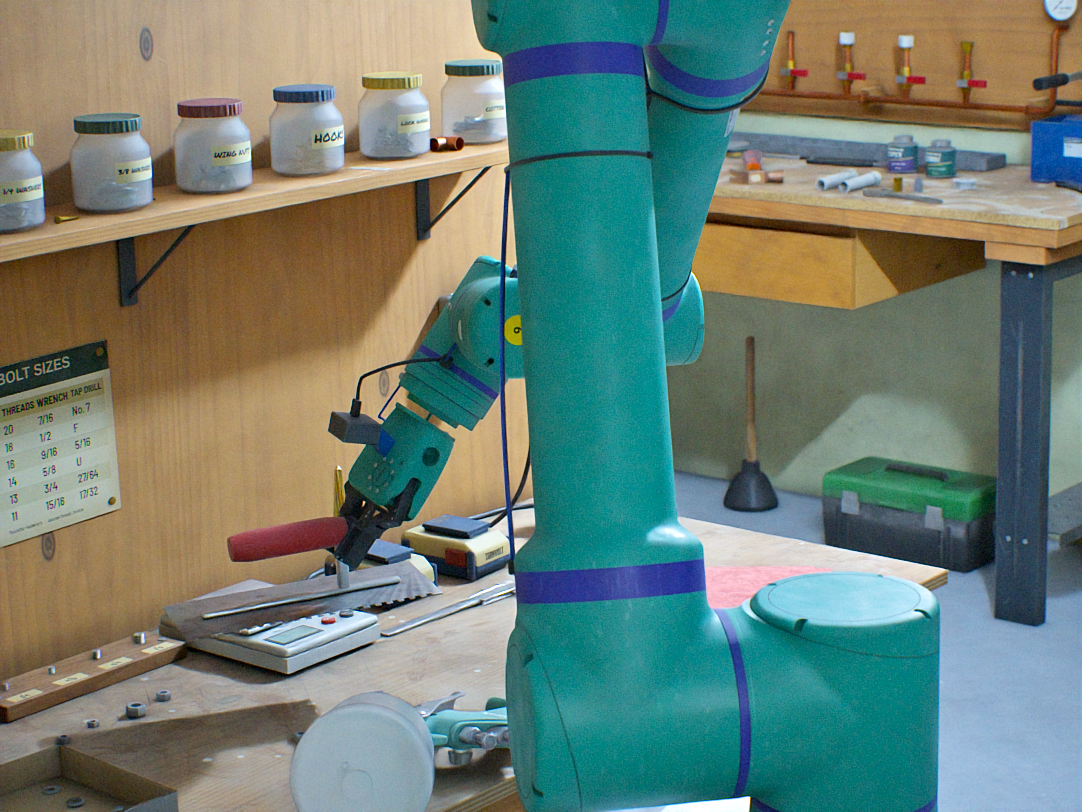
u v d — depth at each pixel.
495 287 2.561
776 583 2.160
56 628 2.897
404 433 2.712
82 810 2.470
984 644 5.296
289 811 2.465
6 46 2.734
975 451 6.091
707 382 6.566
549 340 2.072
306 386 3.159
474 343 2.559
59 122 2.803
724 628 2.078
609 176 2.068
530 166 2.081
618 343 2.062
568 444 2.063
